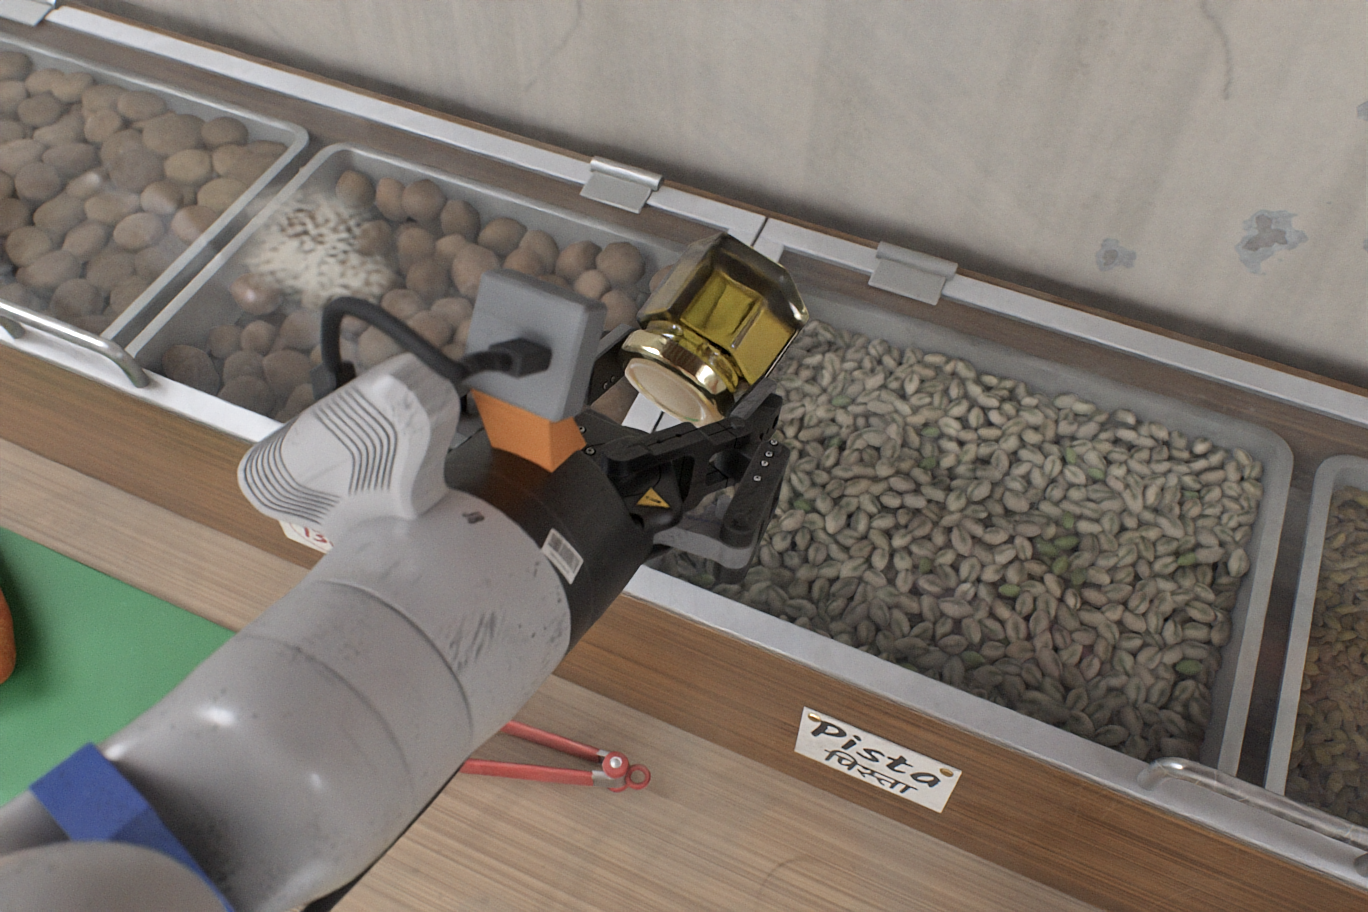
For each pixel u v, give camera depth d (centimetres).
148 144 89.6
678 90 80.2
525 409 35.0
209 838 29.4
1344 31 59.4
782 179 82.1
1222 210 69.5
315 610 31.4
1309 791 60.8
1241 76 63.2
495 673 33.3
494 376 35.1
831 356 78.3
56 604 81.9
